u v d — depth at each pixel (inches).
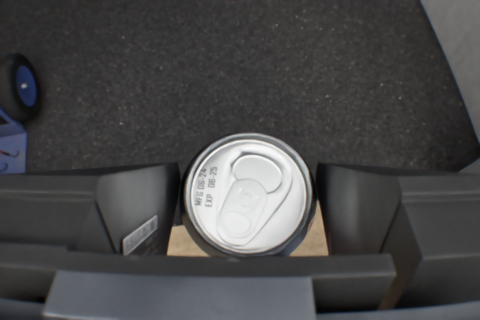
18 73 48.95
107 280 2.20
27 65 51.33
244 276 2.24
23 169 51.50
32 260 2.28
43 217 2.74
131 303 2.09
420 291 2.77
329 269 2.27
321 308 2.50
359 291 2.36
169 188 5.75
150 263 2.30
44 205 2.84
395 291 2.92
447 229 2.65
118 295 2.12
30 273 2.28
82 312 2.03
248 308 2.08
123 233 3.55
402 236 2.84
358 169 4.14
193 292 2.15
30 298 2.51
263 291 2.16
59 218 2.74
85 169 4.00
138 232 4.02
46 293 2.44
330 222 5.42
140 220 4.15
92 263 2.29
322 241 15.32
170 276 2.23
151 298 2.12
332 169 5.33
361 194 3.92
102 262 2.30
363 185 3.85
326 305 2.47
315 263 2.30
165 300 2.11
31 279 2.33
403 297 2.82
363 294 2.38
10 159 52.04
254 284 2.20
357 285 2.31
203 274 2.25
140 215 4.15
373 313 2.26
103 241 3.06
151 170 4.66
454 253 2.48
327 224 5.63
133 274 2.24
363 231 3.82
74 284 2.16
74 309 2.04
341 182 4.80
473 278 2.68
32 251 2.33
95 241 2.89
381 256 2.33
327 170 5.67
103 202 3.05
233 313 2.05
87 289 2.14
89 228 2.78
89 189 2.87
